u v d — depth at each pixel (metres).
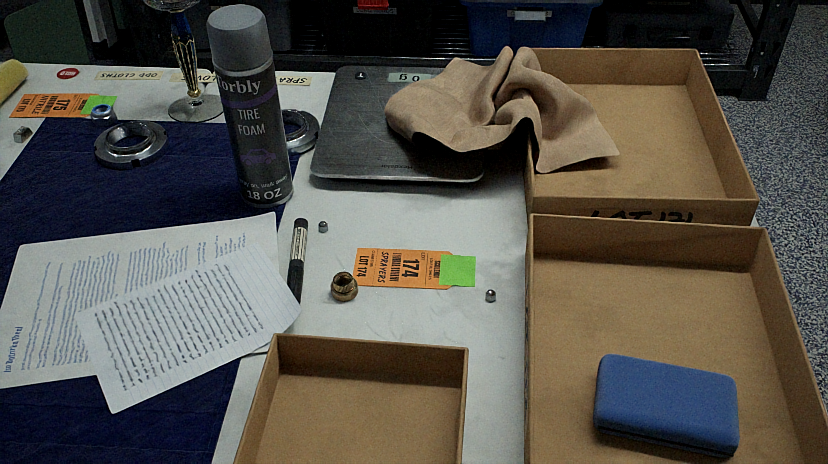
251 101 0.866
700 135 1.068
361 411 0.754
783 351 0.771
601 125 1.075
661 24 2.425
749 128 2.334
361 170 0.993
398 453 0.720
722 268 0.885
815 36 2.713
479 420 0.749
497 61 1.066
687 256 0.885
